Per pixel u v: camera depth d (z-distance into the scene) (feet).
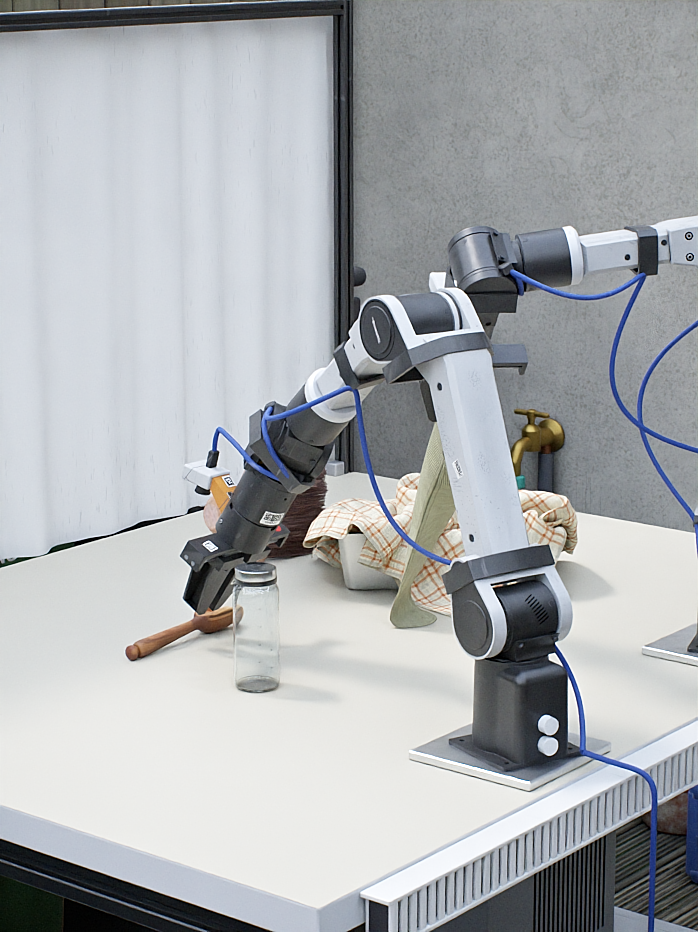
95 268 9.323
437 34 13.748
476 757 6.938
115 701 7.544
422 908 6.157
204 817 6.569
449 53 13.717
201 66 9.662
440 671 7.839
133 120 9.418
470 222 13.838
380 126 14.134
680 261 7.629
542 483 13.725
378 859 6.274
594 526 9.704
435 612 8.505
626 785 6.905
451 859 6.299
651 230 7.620
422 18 13.795
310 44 10.179
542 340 13.662
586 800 6.731
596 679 7.754
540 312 13.636
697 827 12.194
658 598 8.676
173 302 9.700
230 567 7.928
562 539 8.677
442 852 6.346
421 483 8.275
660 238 7.624
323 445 7.662
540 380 13.722
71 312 9.282
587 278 13.388
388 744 7.147
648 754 7.087
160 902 6.373
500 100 13.549
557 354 13.613
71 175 9.169
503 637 6.813
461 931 8.906
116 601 8.648
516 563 6.898
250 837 6.426
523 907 9.004
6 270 8.975
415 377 7.130
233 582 8.087
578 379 13.551
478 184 13.753
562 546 8.675
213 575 7.925
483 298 7.566
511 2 13.381
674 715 7.403
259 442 7.680
